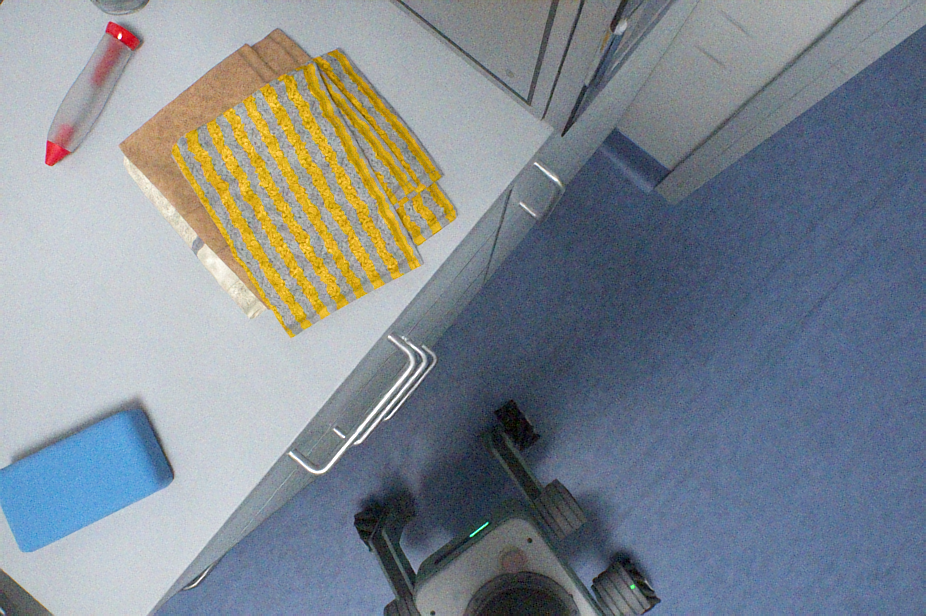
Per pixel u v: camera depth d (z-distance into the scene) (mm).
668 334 1341
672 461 1321
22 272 443
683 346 1339
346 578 1303
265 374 438
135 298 442
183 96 417
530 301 1346
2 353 439
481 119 452
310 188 409
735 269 1351
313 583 1303
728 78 912
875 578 1303
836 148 1371
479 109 452
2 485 405
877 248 1354
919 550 1307
